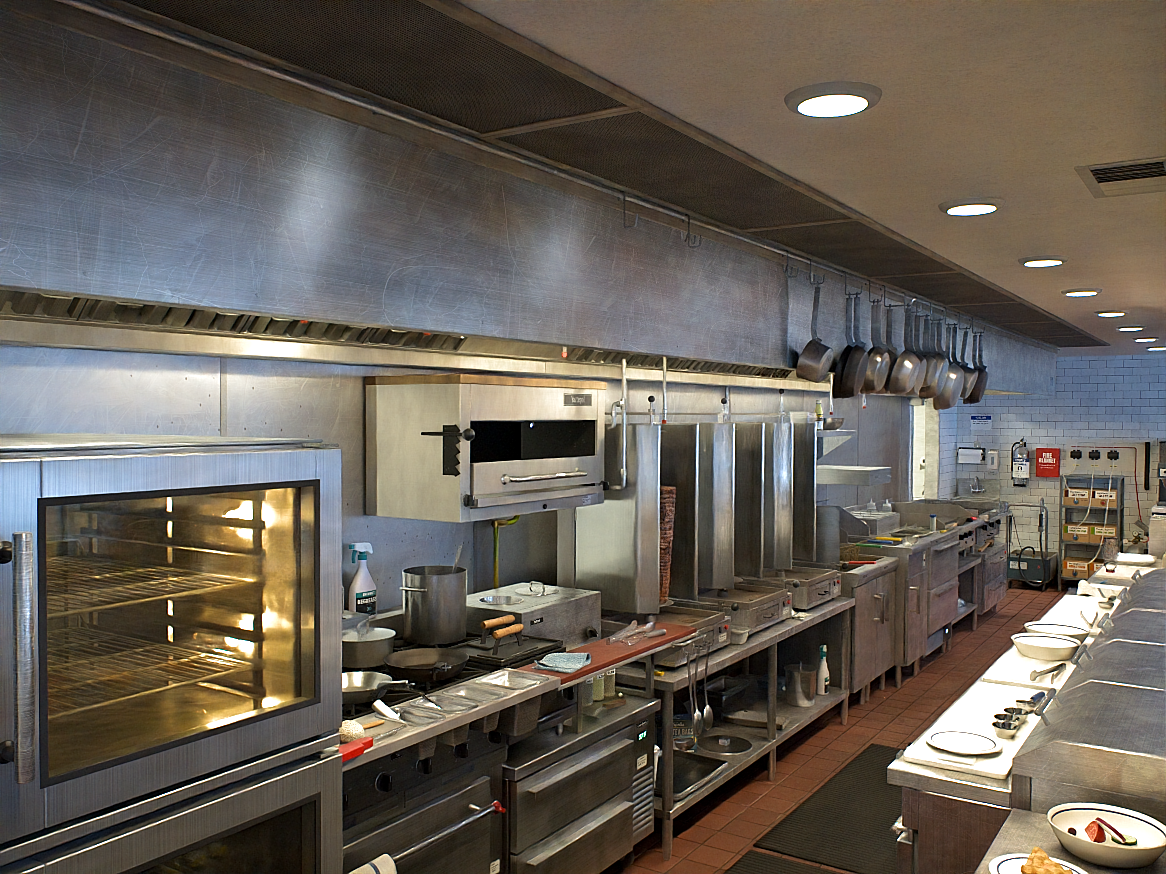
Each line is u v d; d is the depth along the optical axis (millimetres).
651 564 4159
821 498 7064
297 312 1773
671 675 4000
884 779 4828
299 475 2028
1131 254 3795
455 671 3006
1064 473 10444
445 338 3750
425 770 2775
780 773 4931
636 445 4145
